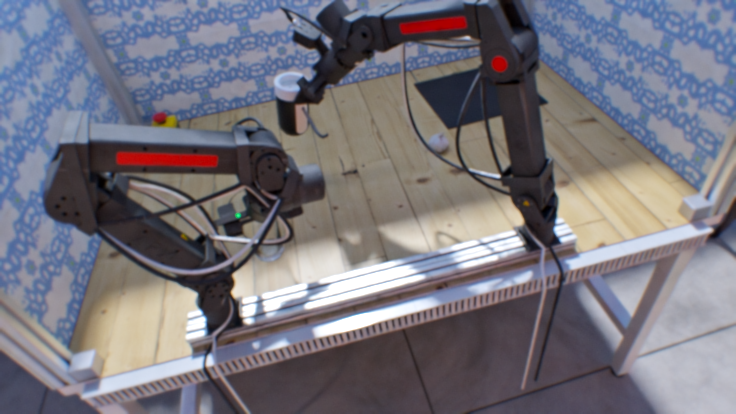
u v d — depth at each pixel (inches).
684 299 62.09
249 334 33.31
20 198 32.86
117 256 41.02
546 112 49.84
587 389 54.82
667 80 38.87
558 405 53.87
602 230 36.62
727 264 65.35
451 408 55.13
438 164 45.34
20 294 30.53
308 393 58.64
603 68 46.85
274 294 34.24
